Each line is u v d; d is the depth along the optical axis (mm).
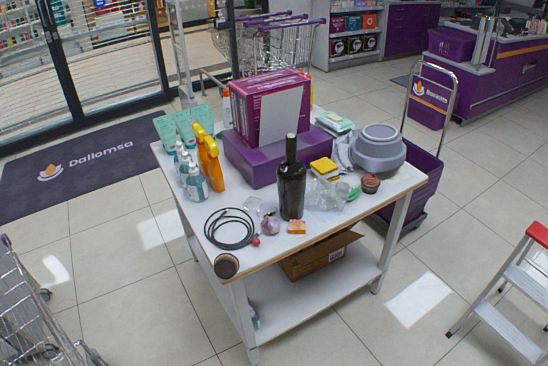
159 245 1892
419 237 1881
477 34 2691
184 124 1233
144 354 1342
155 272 1731
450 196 2163
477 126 2975
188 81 2696
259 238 910
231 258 787
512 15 5031
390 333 1408
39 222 2044
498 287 1543
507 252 1727
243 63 2527
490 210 2027
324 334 1429
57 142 2970
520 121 3081
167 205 2180
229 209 1008
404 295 1570
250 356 1225
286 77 1079
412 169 1145
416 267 1706
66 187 2355
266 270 1485
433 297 1543
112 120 3276
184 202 1038
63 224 2031
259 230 935
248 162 1038
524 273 1117
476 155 2564
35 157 2748
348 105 3336
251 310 1170
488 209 2036
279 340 1413
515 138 2791
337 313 1516
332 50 3990
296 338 1419
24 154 2821
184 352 1361
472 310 1256
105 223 2042
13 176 2506
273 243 894
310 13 3925
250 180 1080
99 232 1975
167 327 1463
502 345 1278
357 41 4114
